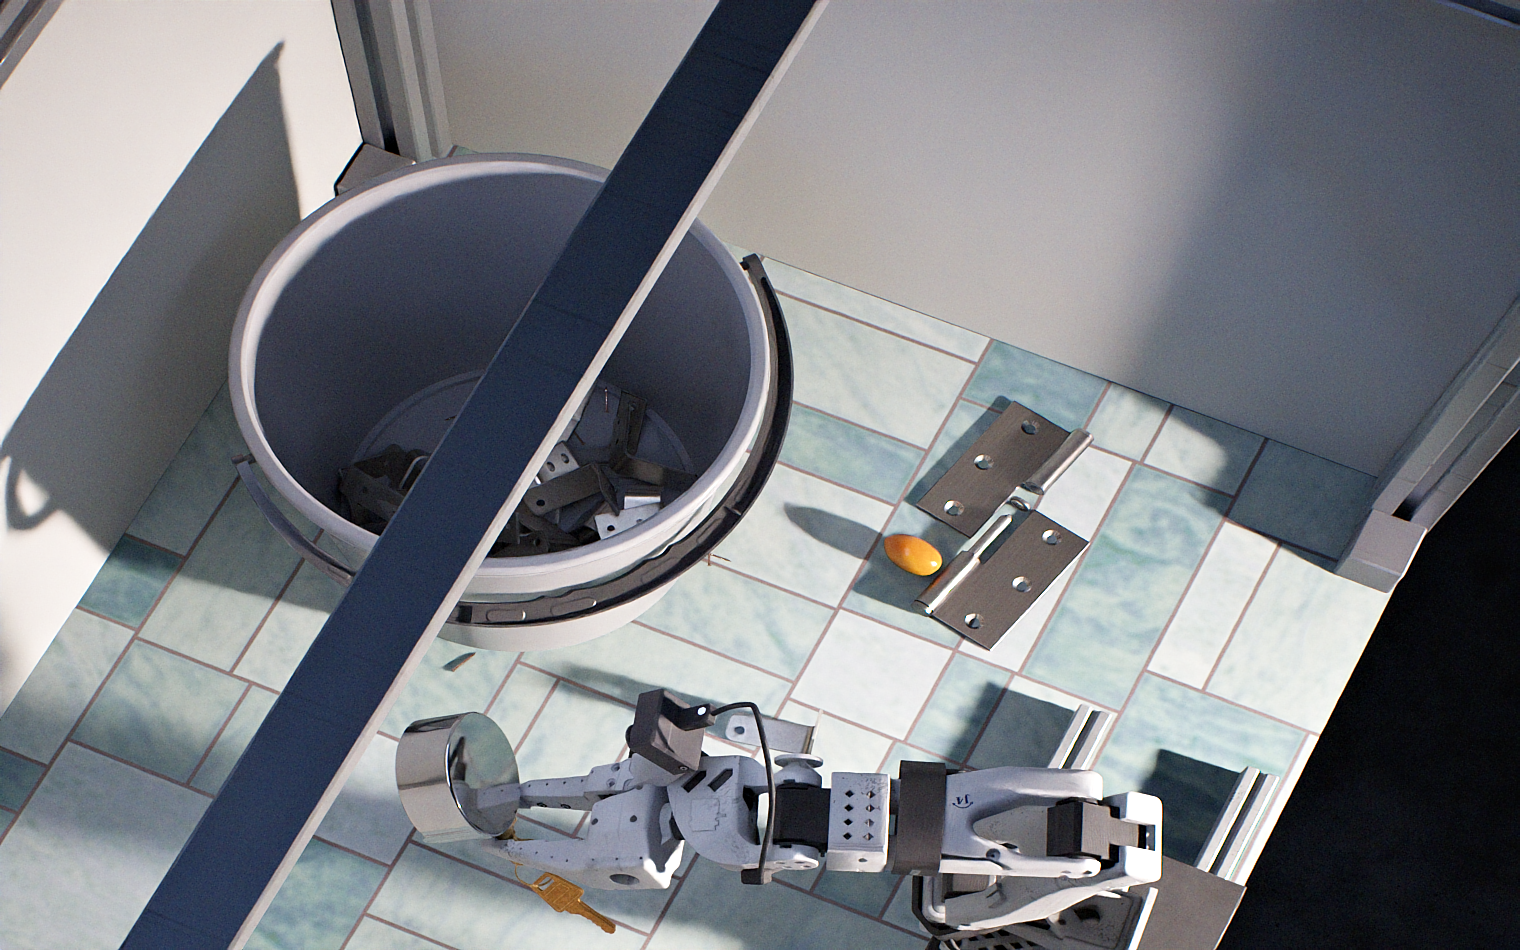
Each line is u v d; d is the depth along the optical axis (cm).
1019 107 136.9
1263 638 158.3
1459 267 134.7
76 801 155.6
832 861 127.3
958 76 136.4
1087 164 139.6
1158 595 159.2
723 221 163.7
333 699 95.5
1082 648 158.2
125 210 137.0
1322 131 127.8
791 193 156.4
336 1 148.1
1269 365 153.0
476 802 129.2
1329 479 161.4
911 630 158.6
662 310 149.9
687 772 126.9
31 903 153.8
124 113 131.0
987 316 161.6
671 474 158.6
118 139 131.9
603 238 101.0
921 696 157.3
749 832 129.5
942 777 128.3
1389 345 145.2
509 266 151.2
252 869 93.6
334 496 158.4
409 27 152.6
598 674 157.9
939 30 132.9
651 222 101.2
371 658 95.9
